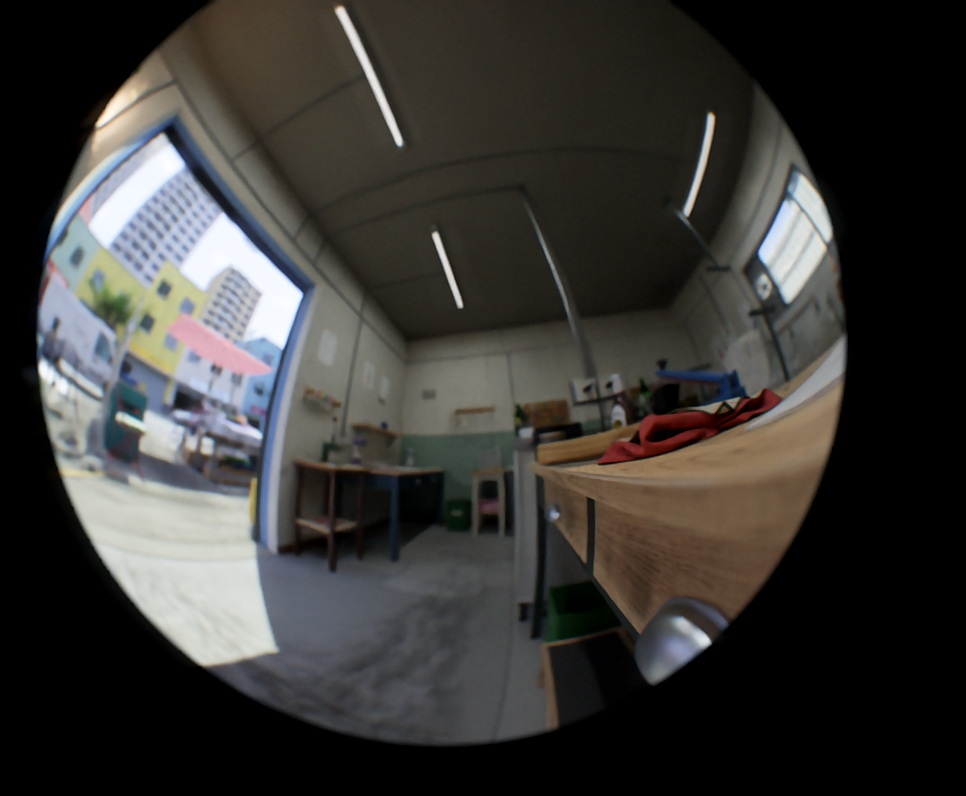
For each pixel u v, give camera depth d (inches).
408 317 131.24
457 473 108.12
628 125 38.42
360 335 101.19
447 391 131.05
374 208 73.00
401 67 33.96
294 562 35.99
